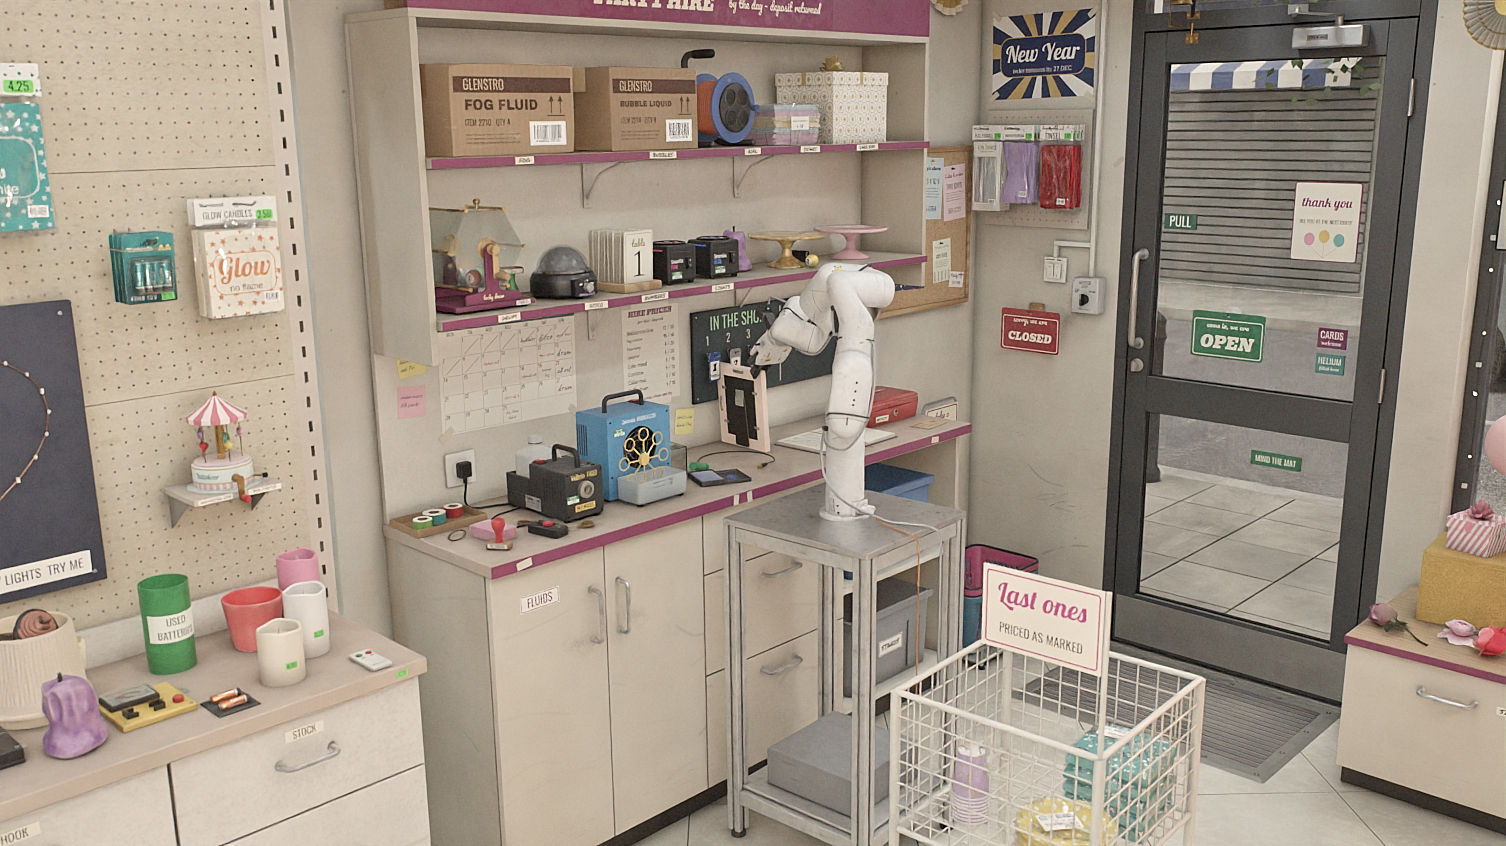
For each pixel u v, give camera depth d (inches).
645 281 130.58
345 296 117.63
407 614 123.47
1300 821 136.39
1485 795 131.84
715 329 149.97
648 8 123.79
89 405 89.26
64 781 75.90
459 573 115.55
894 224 162.82
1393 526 153.51
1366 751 139.62
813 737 134.97
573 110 119.60
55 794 75.59
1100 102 169.50
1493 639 131.39
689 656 131.93
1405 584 153.70
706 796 140.65
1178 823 99.49
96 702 80.03
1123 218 170.73
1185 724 157.98
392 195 112.43
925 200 159.50
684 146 130.23
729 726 132.03
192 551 96.05
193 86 91.02
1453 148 142.09
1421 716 134.93
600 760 125.17
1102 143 171.00
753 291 154.26
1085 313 177.11
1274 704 162.88
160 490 96.02
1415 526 151.76
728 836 134.86
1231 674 171.79
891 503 131.19
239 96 93.44
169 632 89.73
